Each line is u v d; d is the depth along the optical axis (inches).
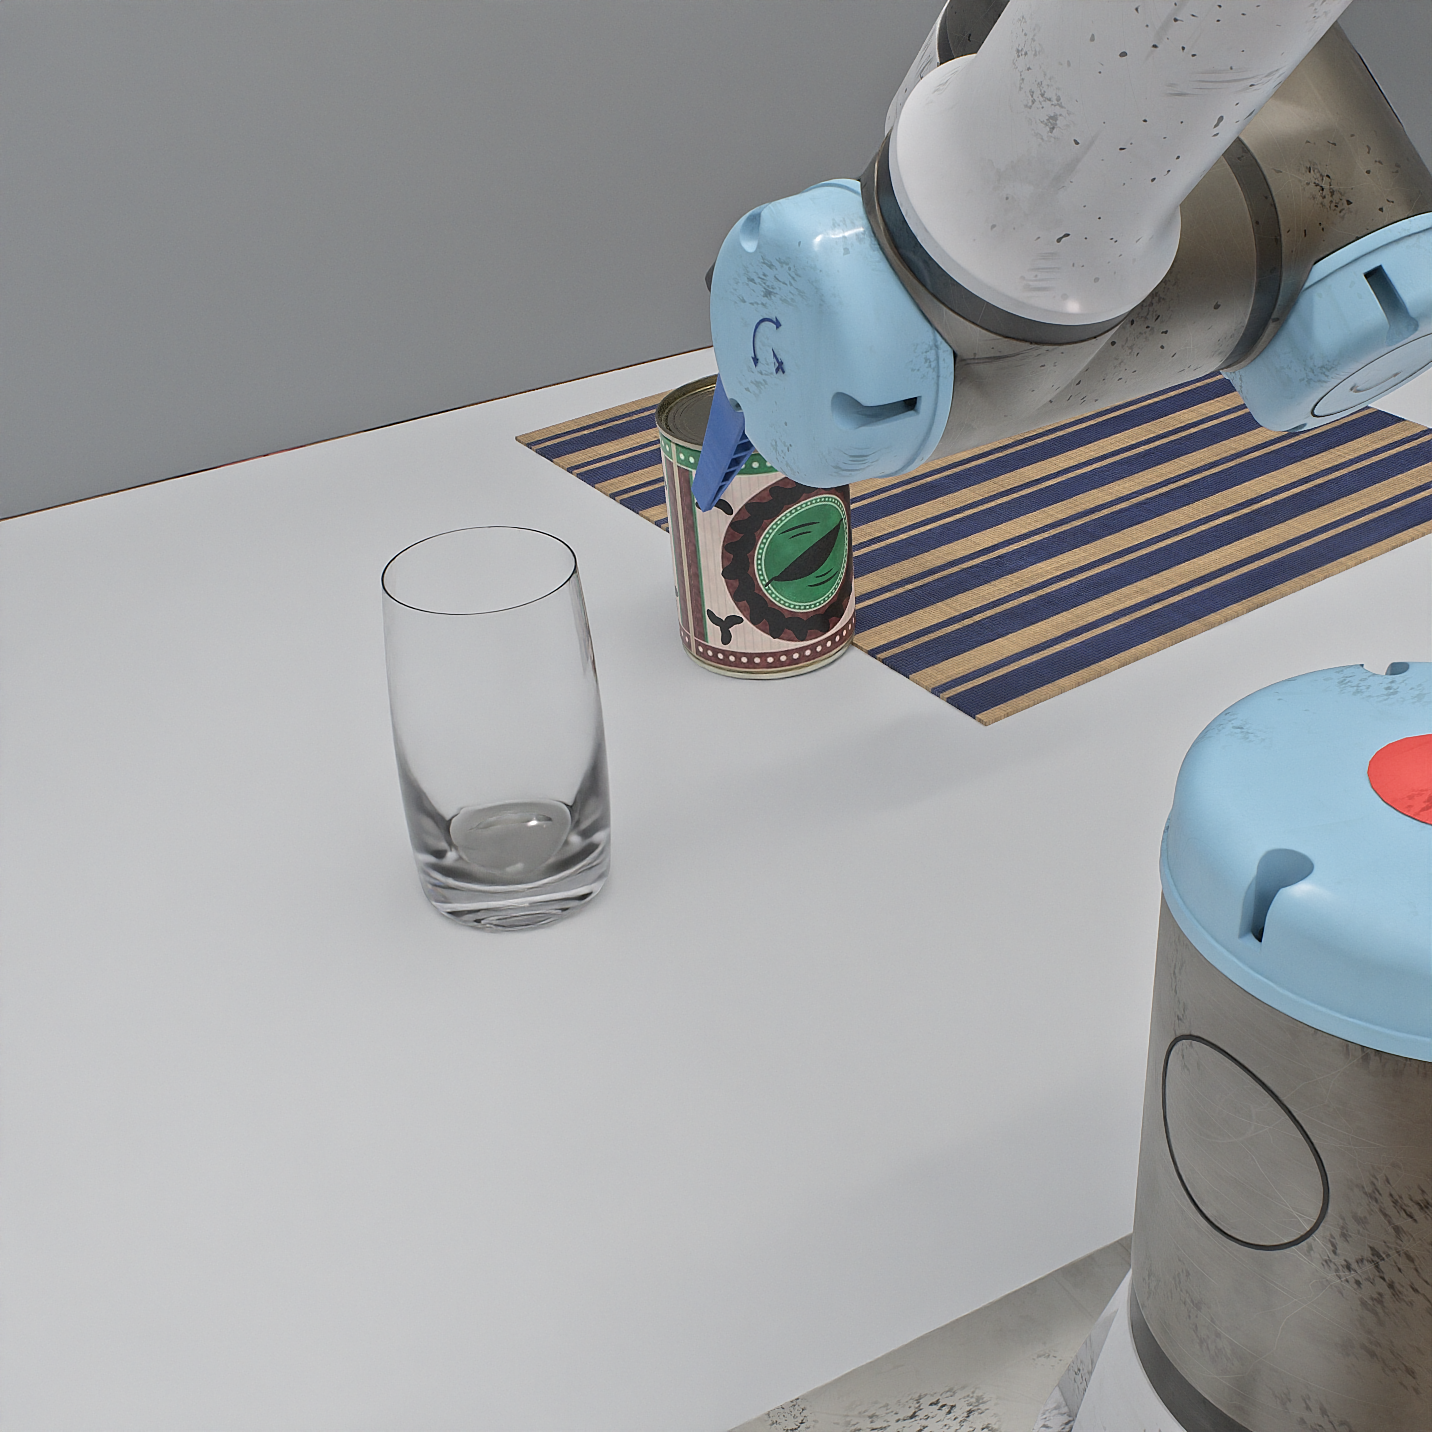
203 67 36.31
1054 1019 24.09
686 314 43.58
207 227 37.62
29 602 35.08
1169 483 36.75
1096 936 25.43
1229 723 13.22
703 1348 20.02
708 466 28.74
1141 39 13.19
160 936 26.43
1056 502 36.29
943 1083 23.21
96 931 26.60
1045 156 14.34
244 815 28.85
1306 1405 13.25
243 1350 20.30
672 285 43.09
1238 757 12.85
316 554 36.16
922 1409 18.46
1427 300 17.62
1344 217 17.75
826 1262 20.93
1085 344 15.97
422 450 40.03
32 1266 21.44
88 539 37.20
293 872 27.55
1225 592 33.01
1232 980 12.16
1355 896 11.53
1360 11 43.68
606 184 41.28
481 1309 20.61
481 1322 20.46
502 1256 21.23
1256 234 17.35
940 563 34.43
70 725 31.32
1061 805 28.02
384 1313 20.63
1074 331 15.67
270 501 38.26
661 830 27.98
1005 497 36.58
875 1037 23.97
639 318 43.05
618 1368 19.86
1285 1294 12.90
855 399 16.16
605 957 25.57
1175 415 39.44
